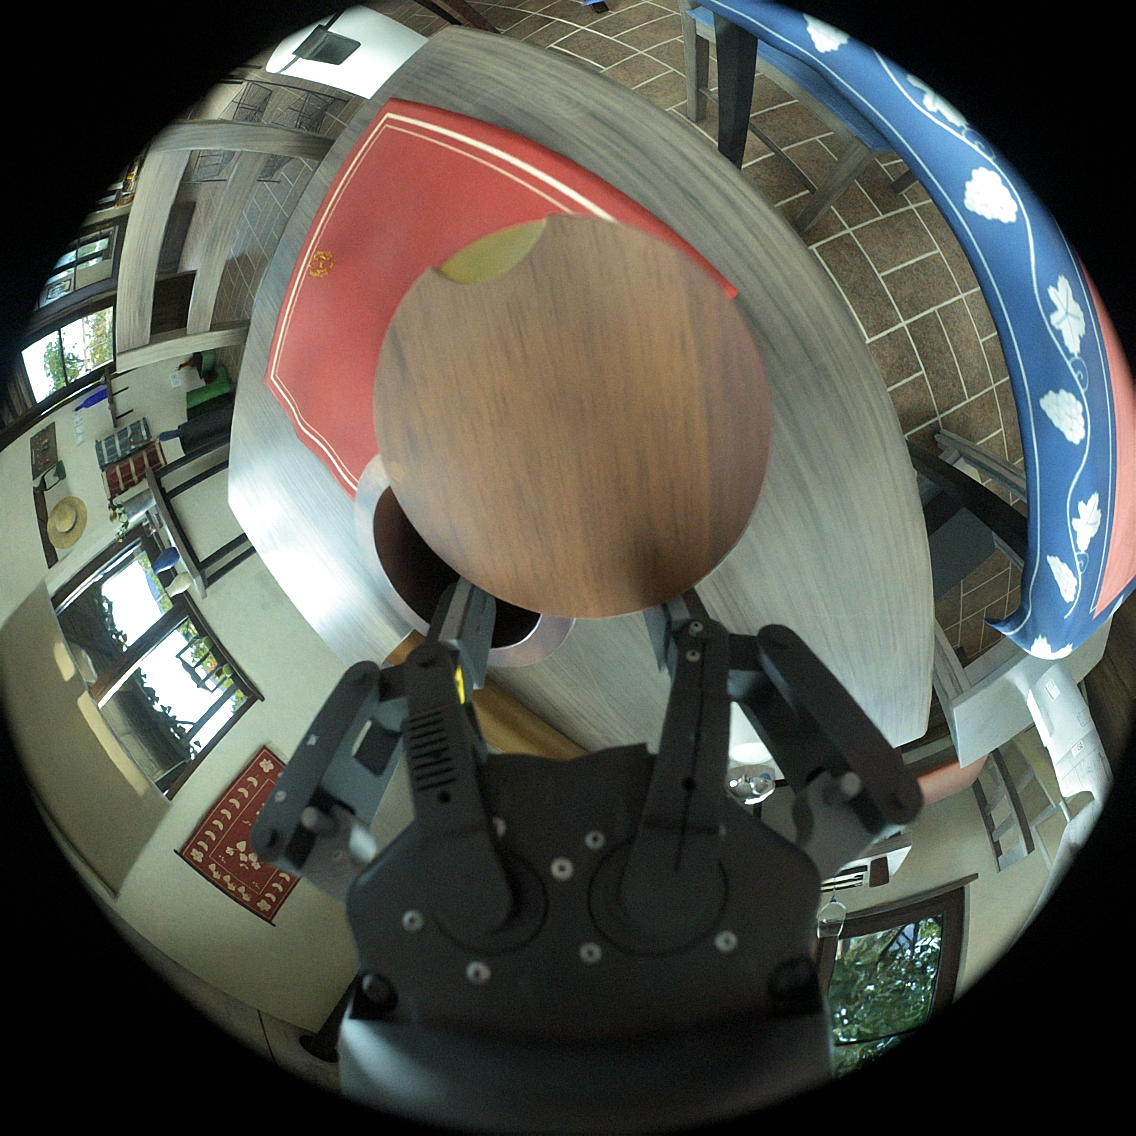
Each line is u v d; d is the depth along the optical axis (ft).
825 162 0.945
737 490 0.214
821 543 0.521
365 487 0.385
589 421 0.223
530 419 0.234
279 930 1.982
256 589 4.958
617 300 0.174
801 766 0.188
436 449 0.272
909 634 0.518
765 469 0.200
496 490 0.275
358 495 0.397
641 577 0.275
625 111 0.229
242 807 3.011
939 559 1.626
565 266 0.169
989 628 2.135
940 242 0.828
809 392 0.411
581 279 0.172
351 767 0.196
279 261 0.528
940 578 1.676
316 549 1.132
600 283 0.170
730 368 0.175
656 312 0.171
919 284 1.203
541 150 0.306
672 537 0.248
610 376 0.202
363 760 0.239
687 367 0.184
